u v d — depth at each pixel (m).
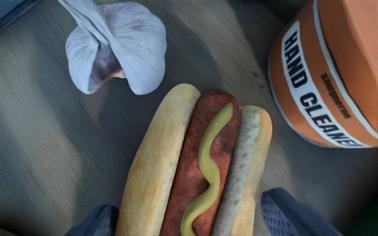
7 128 0.111
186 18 0.142
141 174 0.084
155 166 0.081
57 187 0.111
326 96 0.092
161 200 0.078
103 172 0.117
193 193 0.079
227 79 0.138
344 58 0.072
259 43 0.147
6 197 0.104
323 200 0.135
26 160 0.111
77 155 0.117
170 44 0.137
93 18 0.077
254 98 0.139
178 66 0.135
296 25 0.105
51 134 0.116
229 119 0.080
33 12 0.126
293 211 0.069
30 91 0.118
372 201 0.139
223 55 0.141
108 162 0.119
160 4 0.141
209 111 0.085
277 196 0.084
